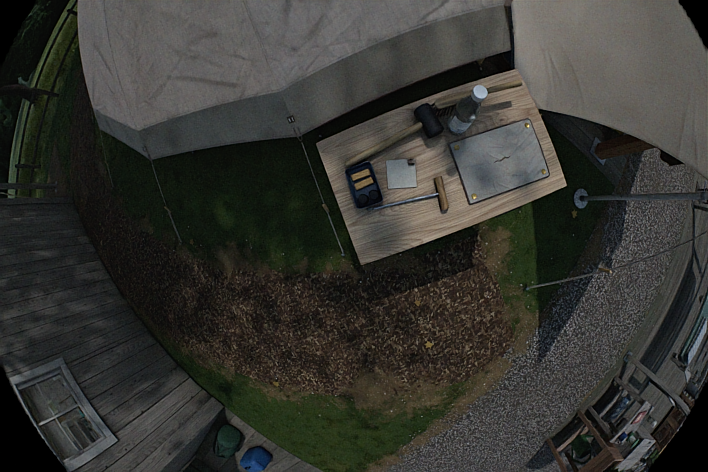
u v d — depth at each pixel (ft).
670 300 3.289
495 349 4.527
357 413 5.197
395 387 4.973
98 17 2.097
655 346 3.377
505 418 4.480
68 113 8.131
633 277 3.732
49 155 9.190
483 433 4.595
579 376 4.065
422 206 2.298
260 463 5.272
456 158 2.204
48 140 9.427
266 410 5.732
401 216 2.339
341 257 5.067
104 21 2.108
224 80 3.087
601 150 3.641
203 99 3.327
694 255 2.945
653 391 3.146
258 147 5.320
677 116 1.129
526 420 4.360
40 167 10.022
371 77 3.226
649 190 3.545
